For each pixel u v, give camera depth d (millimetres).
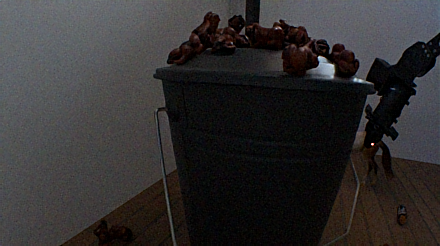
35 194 379
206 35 348
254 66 267
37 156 377
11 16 305
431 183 694
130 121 578
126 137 572
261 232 314
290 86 240
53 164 407
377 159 915
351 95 267
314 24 980
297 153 275
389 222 506
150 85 630
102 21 464
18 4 311
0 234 325
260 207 302
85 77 448
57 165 414
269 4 1032
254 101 261
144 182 652
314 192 300
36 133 371
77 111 442
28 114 355
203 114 292
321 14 960
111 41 494
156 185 683
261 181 290
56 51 385
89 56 449
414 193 634
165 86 337
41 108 375
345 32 938
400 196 621
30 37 339
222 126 283
